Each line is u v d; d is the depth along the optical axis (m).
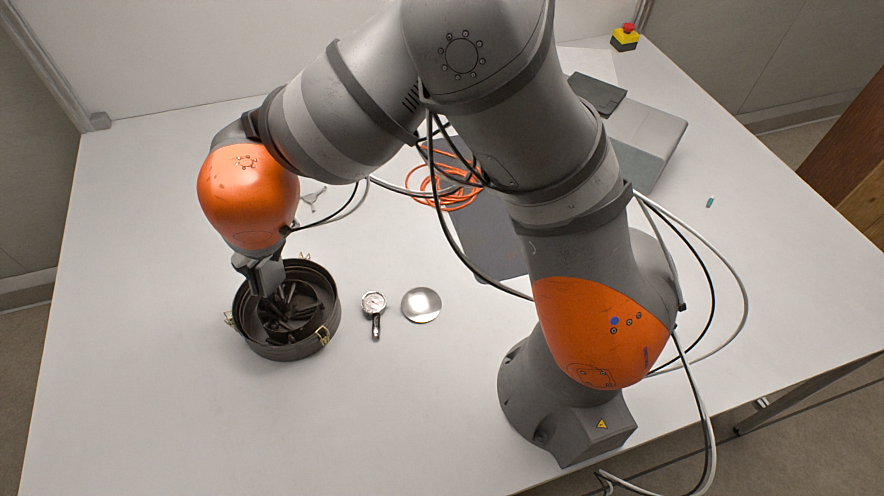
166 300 1.063
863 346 1.029
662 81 1.614
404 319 1.046
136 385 0.945
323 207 1.239
